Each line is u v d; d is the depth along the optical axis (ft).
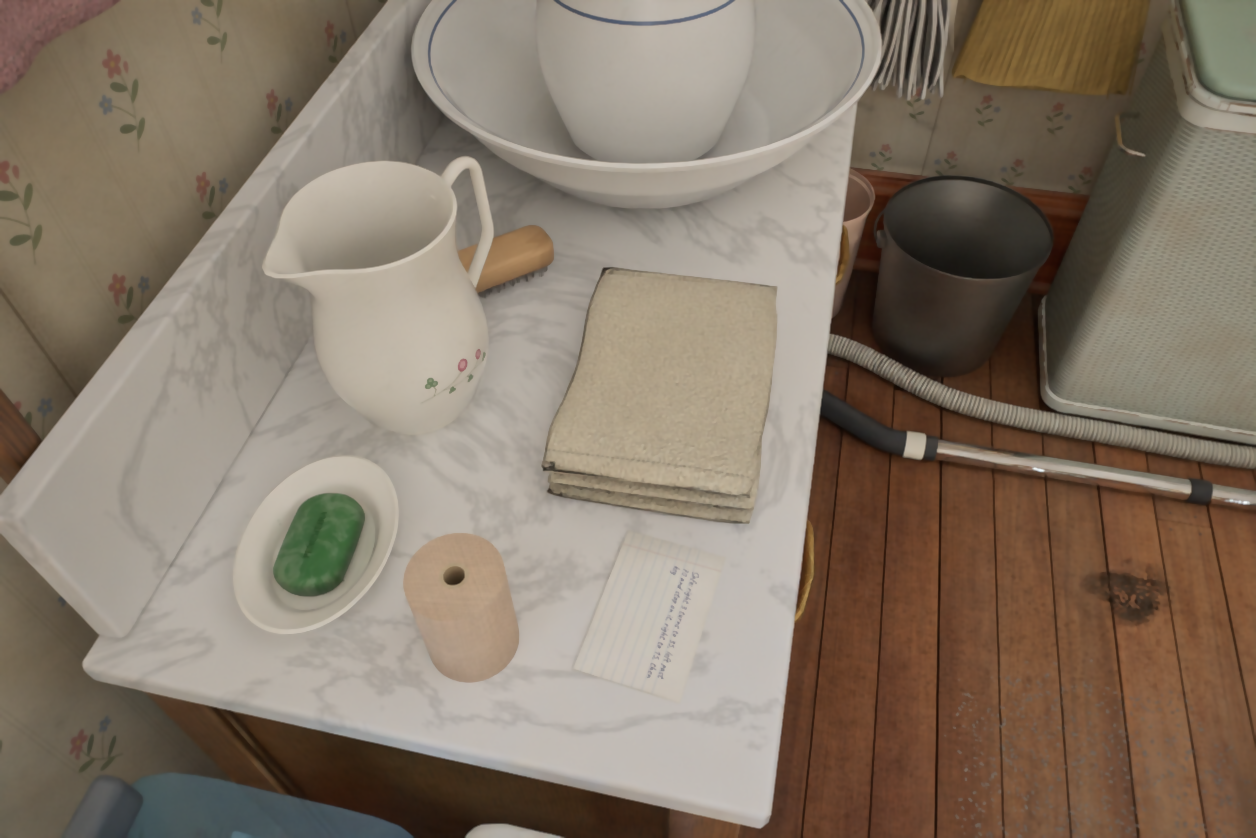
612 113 2.477
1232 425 5.008
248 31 2.395
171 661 1.823
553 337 2.368
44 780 2.097
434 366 1.948
